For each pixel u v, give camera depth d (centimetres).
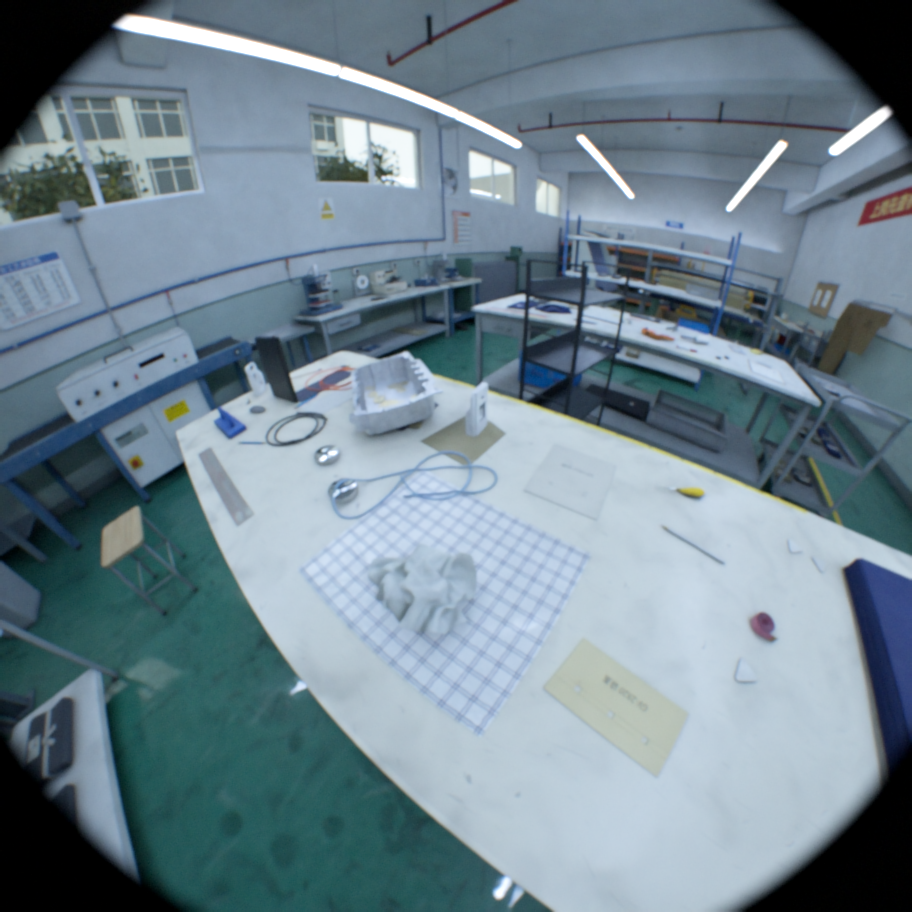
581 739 26.9
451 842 51.4
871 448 178.1
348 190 278.2
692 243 575.5
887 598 25.8
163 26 42.7
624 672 33.1
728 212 476.6
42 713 45.0
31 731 39.0
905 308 145.3
